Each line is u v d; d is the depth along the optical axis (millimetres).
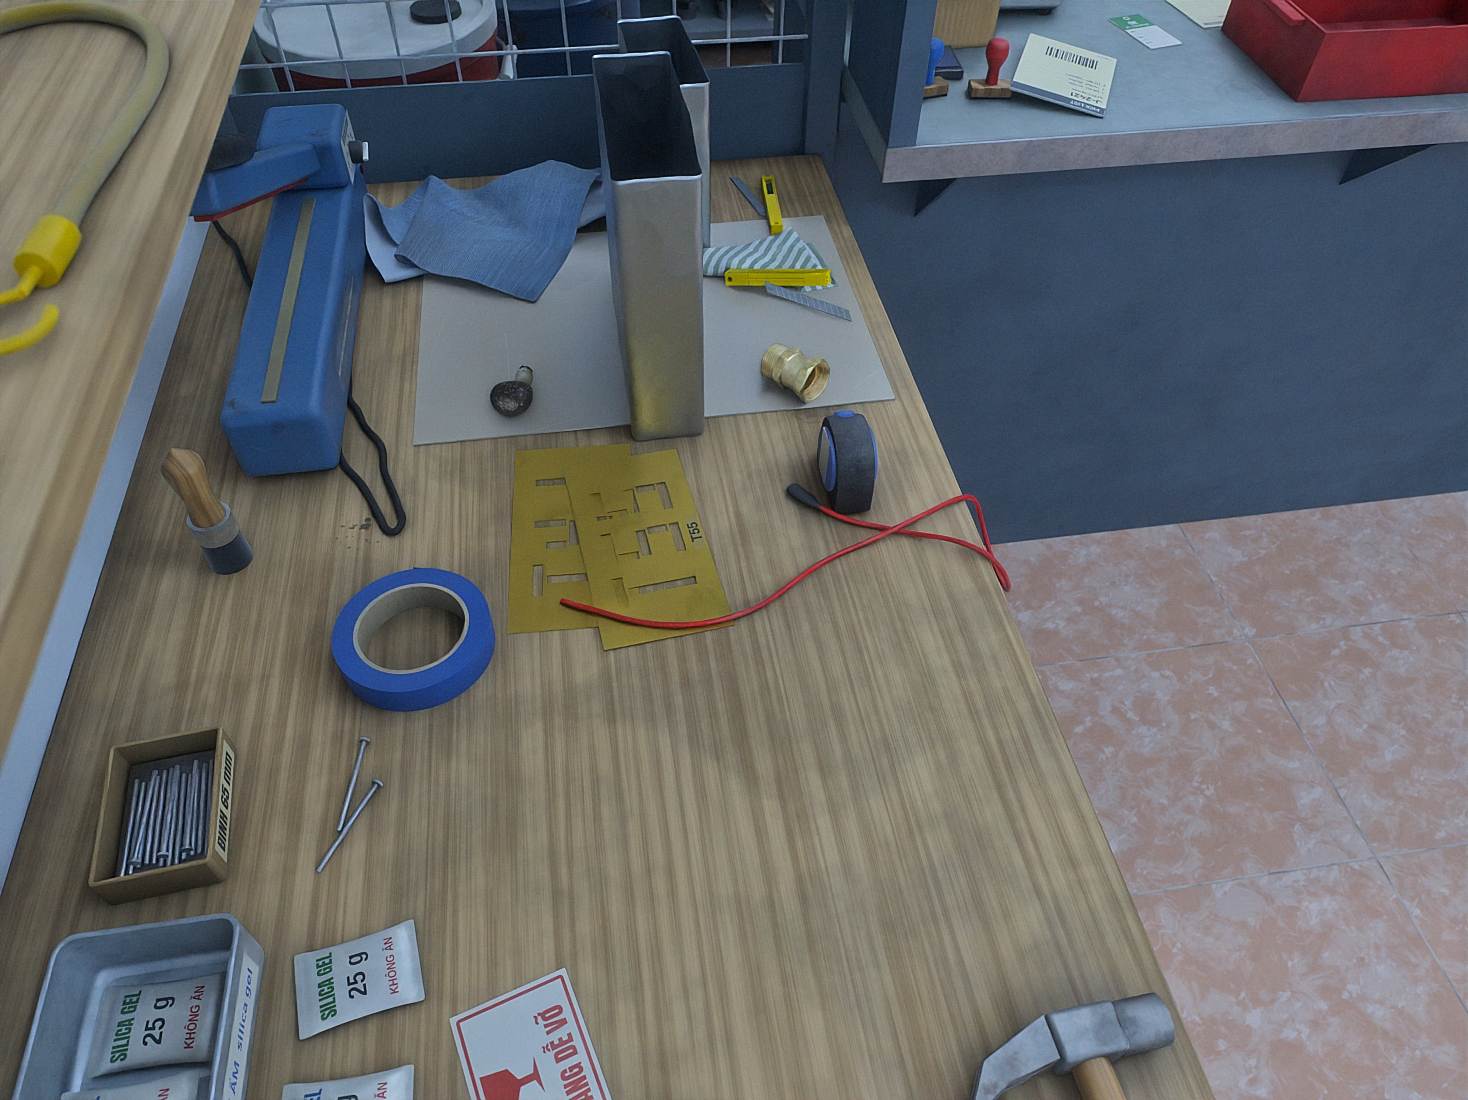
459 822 683
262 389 850
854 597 812
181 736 691
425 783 702
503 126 1199
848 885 659
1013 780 709
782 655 775
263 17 1292
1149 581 1872
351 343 974
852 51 1163
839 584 820
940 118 1117
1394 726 1679
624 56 871
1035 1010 611
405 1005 608
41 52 431
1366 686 1730
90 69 422
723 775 709
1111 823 1561
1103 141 1109
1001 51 1106
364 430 924
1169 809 1577
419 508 868
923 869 667
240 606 798
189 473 745
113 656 766
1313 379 1729
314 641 777
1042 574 1880
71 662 764
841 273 1095
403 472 896
